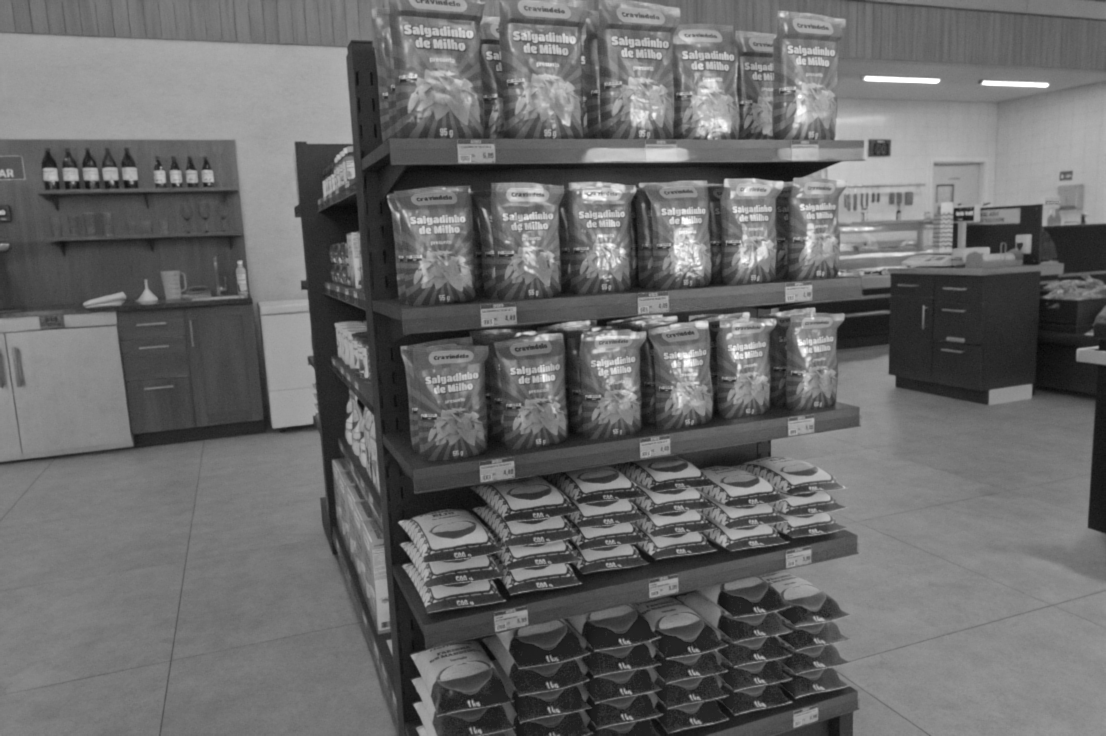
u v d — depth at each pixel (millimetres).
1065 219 11478
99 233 5446
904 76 9832
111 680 2324
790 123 1627
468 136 1394
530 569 1581
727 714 1772
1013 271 5268
